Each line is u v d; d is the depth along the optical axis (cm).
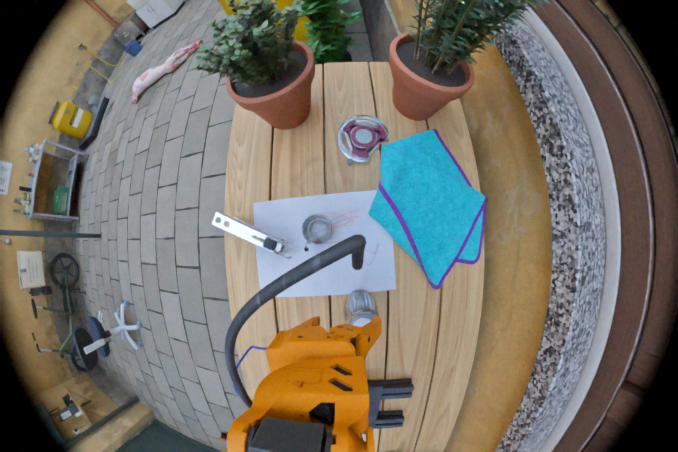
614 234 9.1
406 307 31.8
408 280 32.0
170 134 124.4
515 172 24.6
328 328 32.4
